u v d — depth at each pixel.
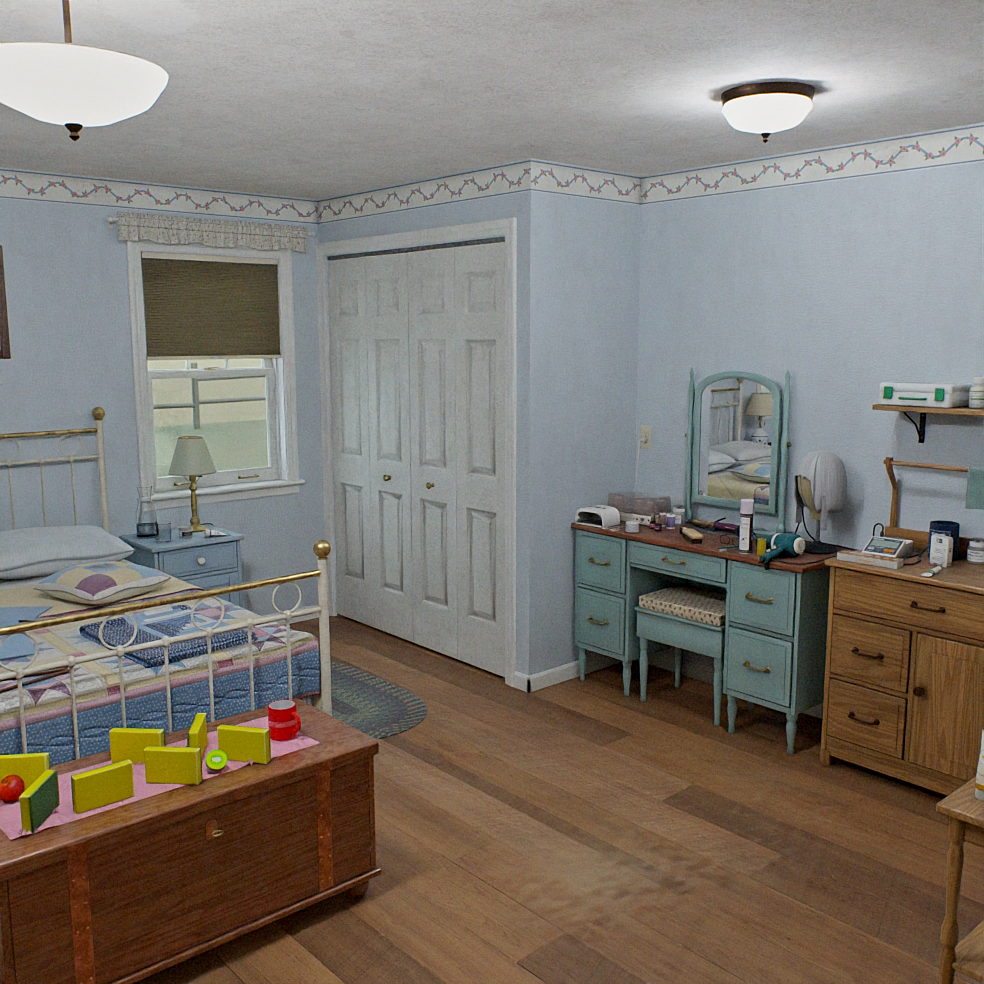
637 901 2.851
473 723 4.155
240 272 5.176
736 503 4.337
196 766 2.517
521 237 4.251
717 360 4.419
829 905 2.826
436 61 2.689
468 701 4.404
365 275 5.176
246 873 2.581
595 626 4.522
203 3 2.215
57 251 4.554
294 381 5.434
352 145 3.877
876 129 3.594
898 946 2.636
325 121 3.440
